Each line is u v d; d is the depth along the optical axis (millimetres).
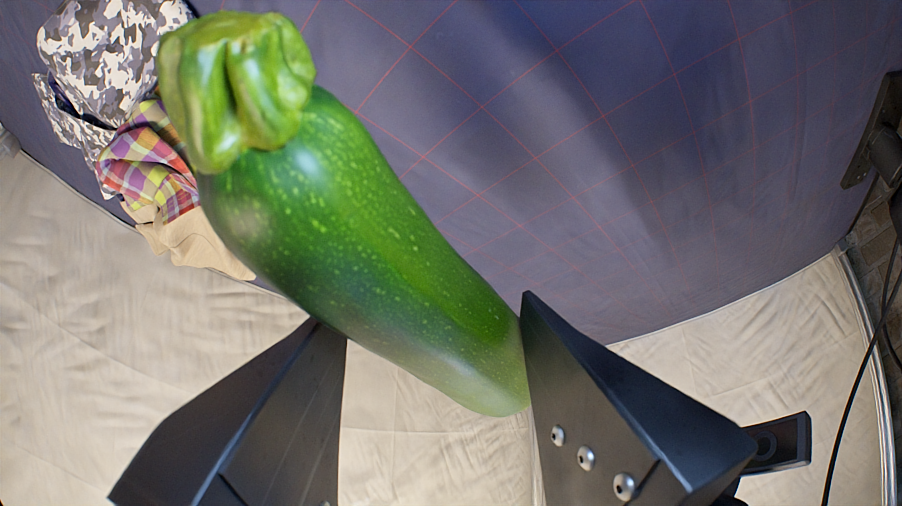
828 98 113
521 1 123
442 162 223
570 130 196
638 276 390
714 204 254
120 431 151
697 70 141
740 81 138
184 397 261
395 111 183
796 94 127
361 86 165
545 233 301
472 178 237
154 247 236
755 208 254
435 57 152
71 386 109
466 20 133
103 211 224
